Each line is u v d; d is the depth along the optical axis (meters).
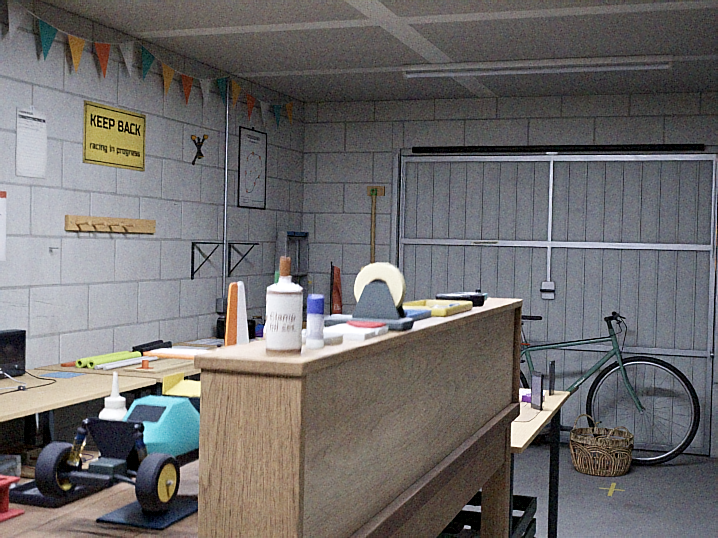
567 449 6.569
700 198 6.452
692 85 6.162
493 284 6.911
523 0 4.142
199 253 5.826
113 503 1.660
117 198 4.979
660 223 6.537
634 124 6.541
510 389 2.814
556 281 6.767
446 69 5.610
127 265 5.085
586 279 6.700
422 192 7.069
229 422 1.283
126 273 5.078
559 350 6.767
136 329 5.187
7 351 4.025
